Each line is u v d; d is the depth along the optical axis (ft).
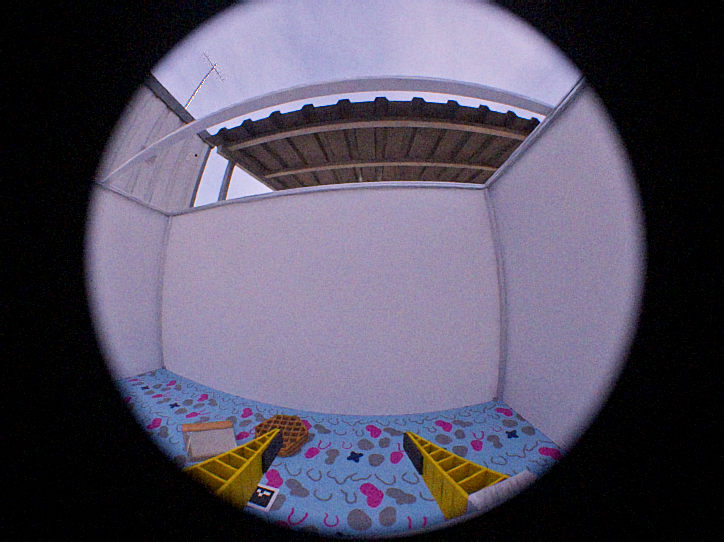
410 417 1.873
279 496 0.726
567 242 1.147
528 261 1.684
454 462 0.184
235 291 2.380
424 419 1.795
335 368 2.124
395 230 2.412
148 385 1.520
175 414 1.249
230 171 3.169
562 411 0.899
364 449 1.364
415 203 2.468
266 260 2.437
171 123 4.672
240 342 2.236
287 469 1.020
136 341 1.779
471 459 1.036
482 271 2.244
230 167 3.152
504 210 2.076
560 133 1.009
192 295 2.409
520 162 1.634
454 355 2.067
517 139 2.760
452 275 2.261
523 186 1.660
